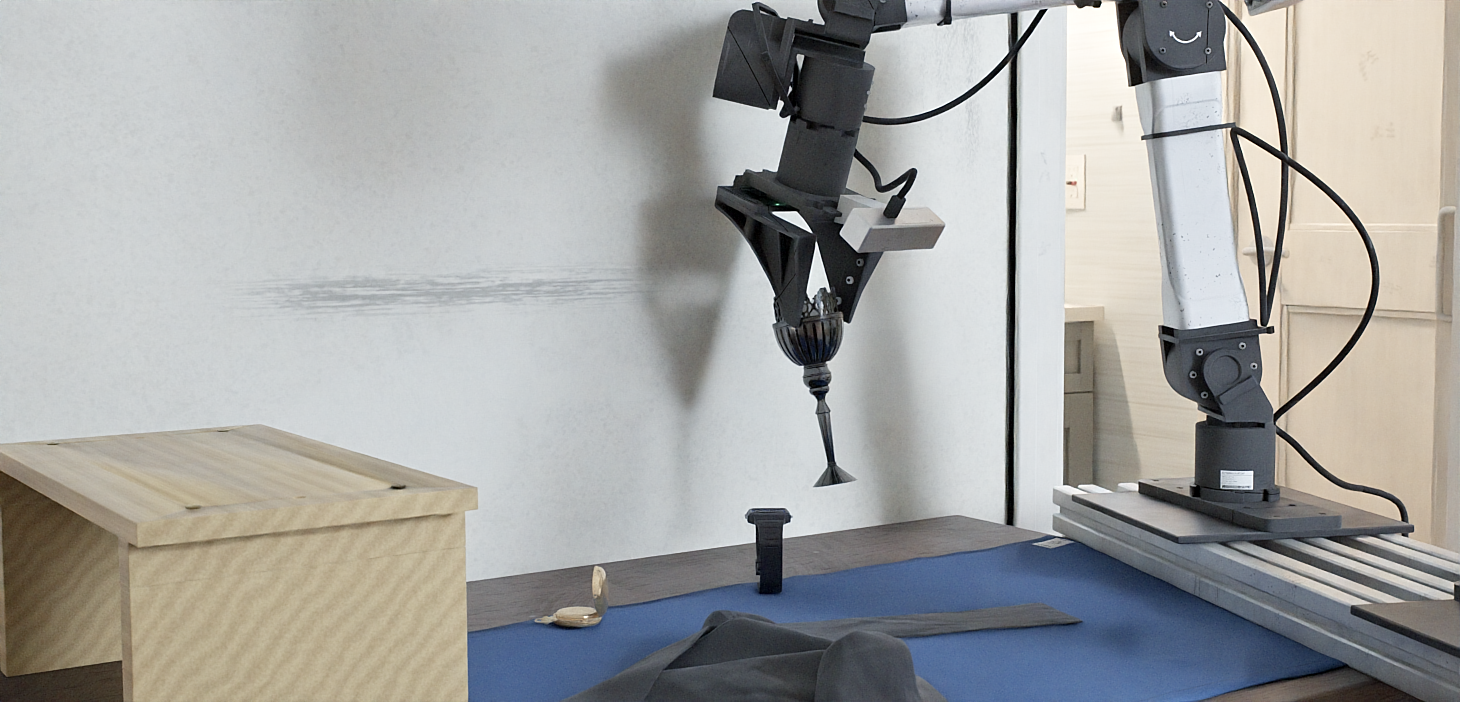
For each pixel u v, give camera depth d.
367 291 1.331
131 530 0.834
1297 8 3.277
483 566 1.401
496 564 1.407
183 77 1.243
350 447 1.331
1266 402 1.354
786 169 1.383
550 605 1.280
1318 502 1.429
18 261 1.188
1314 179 1.323
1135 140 3.612
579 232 1.431
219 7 1.254
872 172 1.400
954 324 1.668
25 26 1.181
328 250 1.311
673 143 1.477
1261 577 1.198
